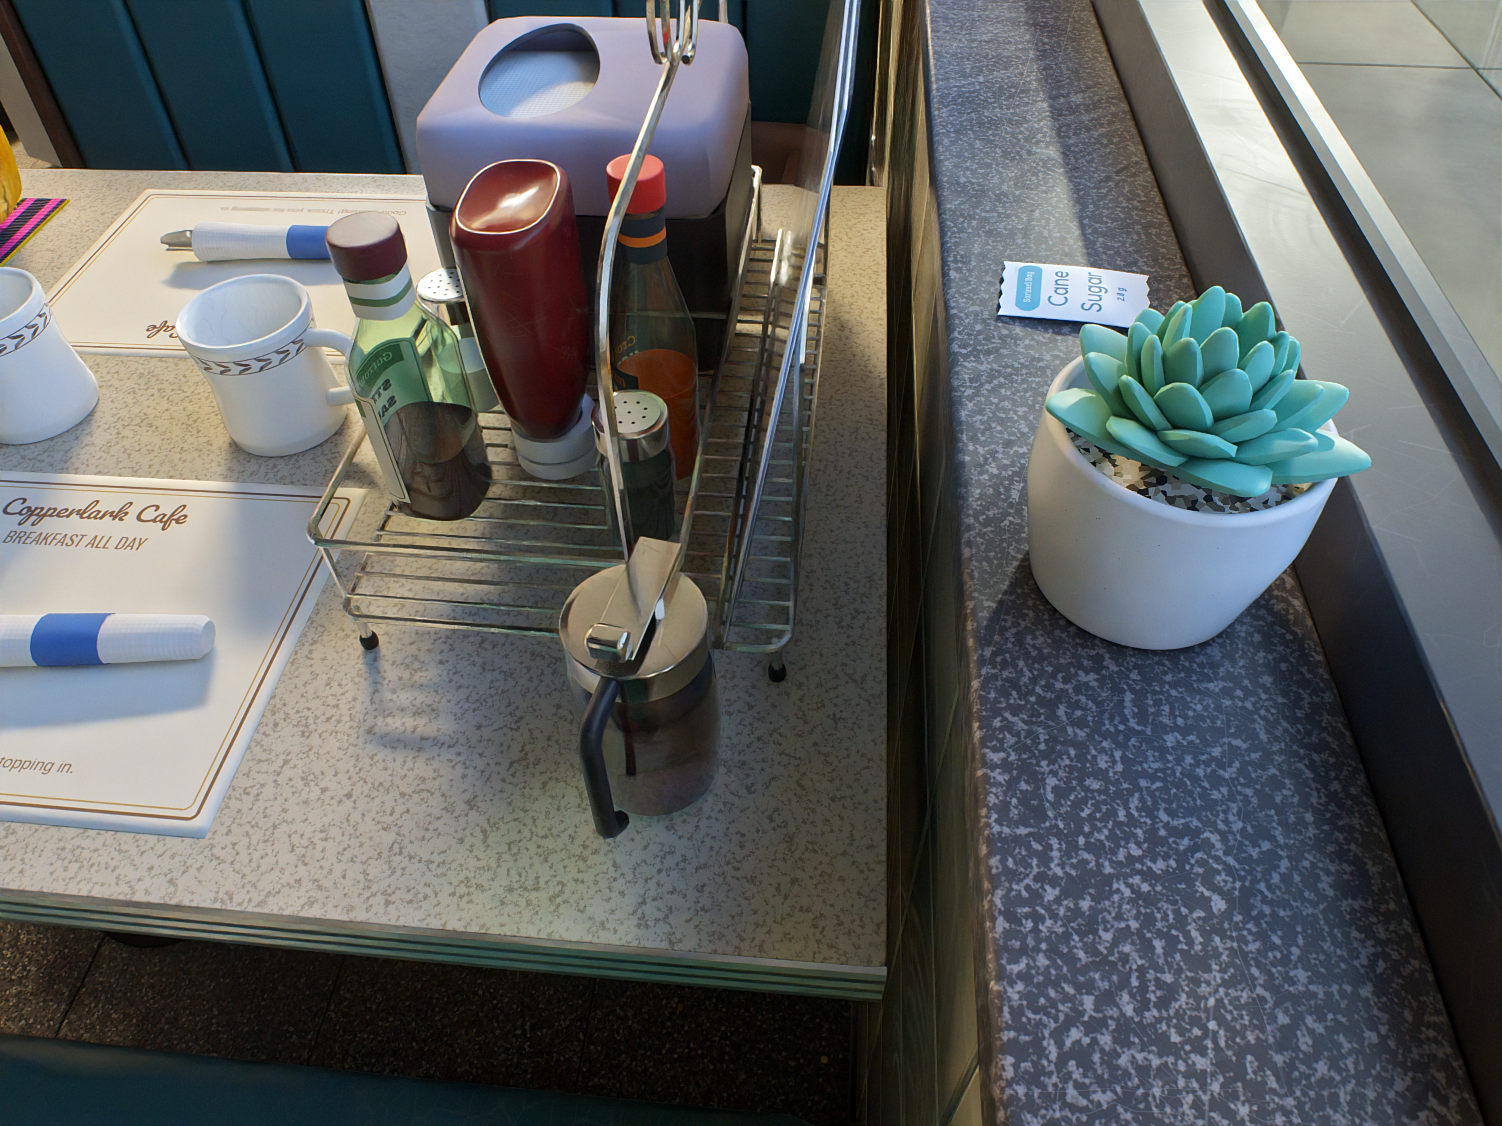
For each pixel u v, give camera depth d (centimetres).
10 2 128.8
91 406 73.4
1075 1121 23.2
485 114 58.7
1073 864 27.3
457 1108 69.2
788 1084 112.1
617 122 57.6
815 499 66.0
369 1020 117.5
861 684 56.4
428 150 58.8
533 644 58.7
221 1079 70.7
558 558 50.3
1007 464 37.8
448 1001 118.7
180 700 56.5
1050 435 29.2
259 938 49.9
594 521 65.1
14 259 87.9
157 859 50.2
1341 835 27.7
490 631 55.2
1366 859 27.2
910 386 83.3
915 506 72.9
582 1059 114.3
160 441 71.3
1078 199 50.4
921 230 80.6
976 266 46.6
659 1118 68.8
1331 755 29.4
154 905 48.7
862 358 75.8
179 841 50.9
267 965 121.9
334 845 50.6
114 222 91.6
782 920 47.6
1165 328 28.0
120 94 134.9
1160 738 29.9
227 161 140.2
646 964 47.1
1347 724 30.1
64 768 53.7
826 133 37.7
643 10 121.9
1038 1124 23.2
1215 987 25.1
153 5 126.5
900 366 97.2
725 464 68.4
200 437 71.5
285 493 67.4
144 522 65.9
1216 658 31.7
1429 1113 23.1
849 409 71.9
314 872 49.6
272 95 134.6
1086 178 51.8
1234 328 28.0
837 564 62.3
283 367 65.5
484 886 49.0
